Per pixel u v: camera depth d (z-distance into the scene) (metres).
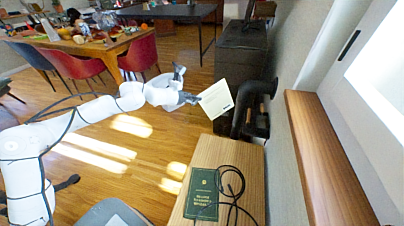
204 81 2.374
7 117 0.743
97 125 1.716
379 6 0.324
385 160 0.256
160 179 1.229
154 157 1.383
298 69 0.554
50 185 0.449
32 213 0.412
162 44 3.797
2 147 0.367
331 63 0.481
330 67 0.490
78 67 1.585
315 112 0.475
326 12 0.418
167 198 1.121
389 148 0.253
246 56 0.895
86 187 1.199
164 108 1.872
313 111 0.479
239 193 0.638
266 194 0.676
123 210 0.817
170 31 4.226
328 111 0.457
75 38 1.525
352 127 0.339
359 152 0.323
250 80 0.902
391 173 0.243
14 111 1.953
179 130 1.621
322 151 0.371
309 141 0.394
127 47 1.775
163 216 1.036
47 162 1.378
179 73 0.563
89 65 1.657
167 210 1.062
